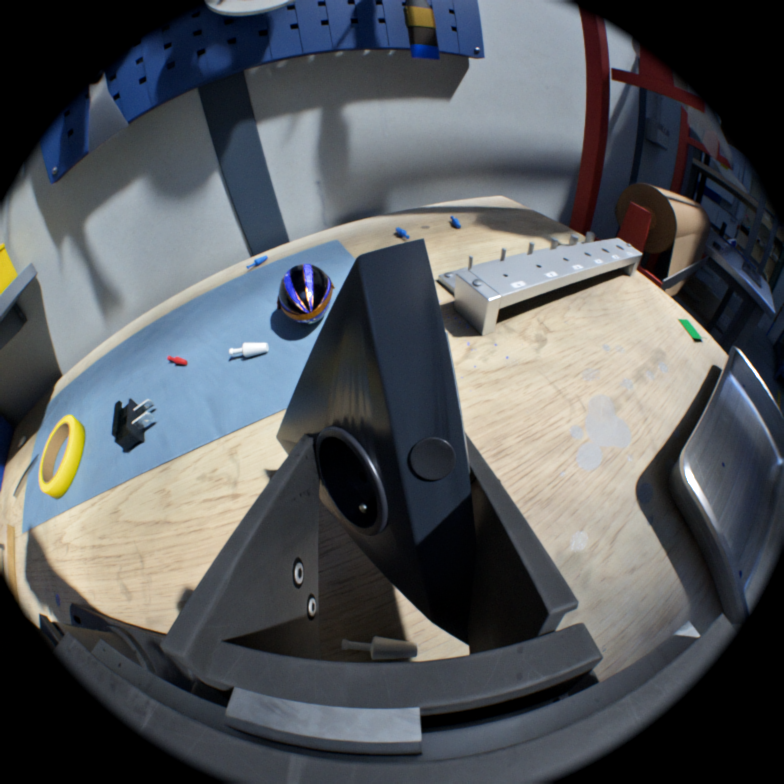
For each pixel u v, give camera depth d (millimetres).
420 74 241
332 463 92
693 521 89
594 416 155
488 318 194
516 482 140
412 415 58
